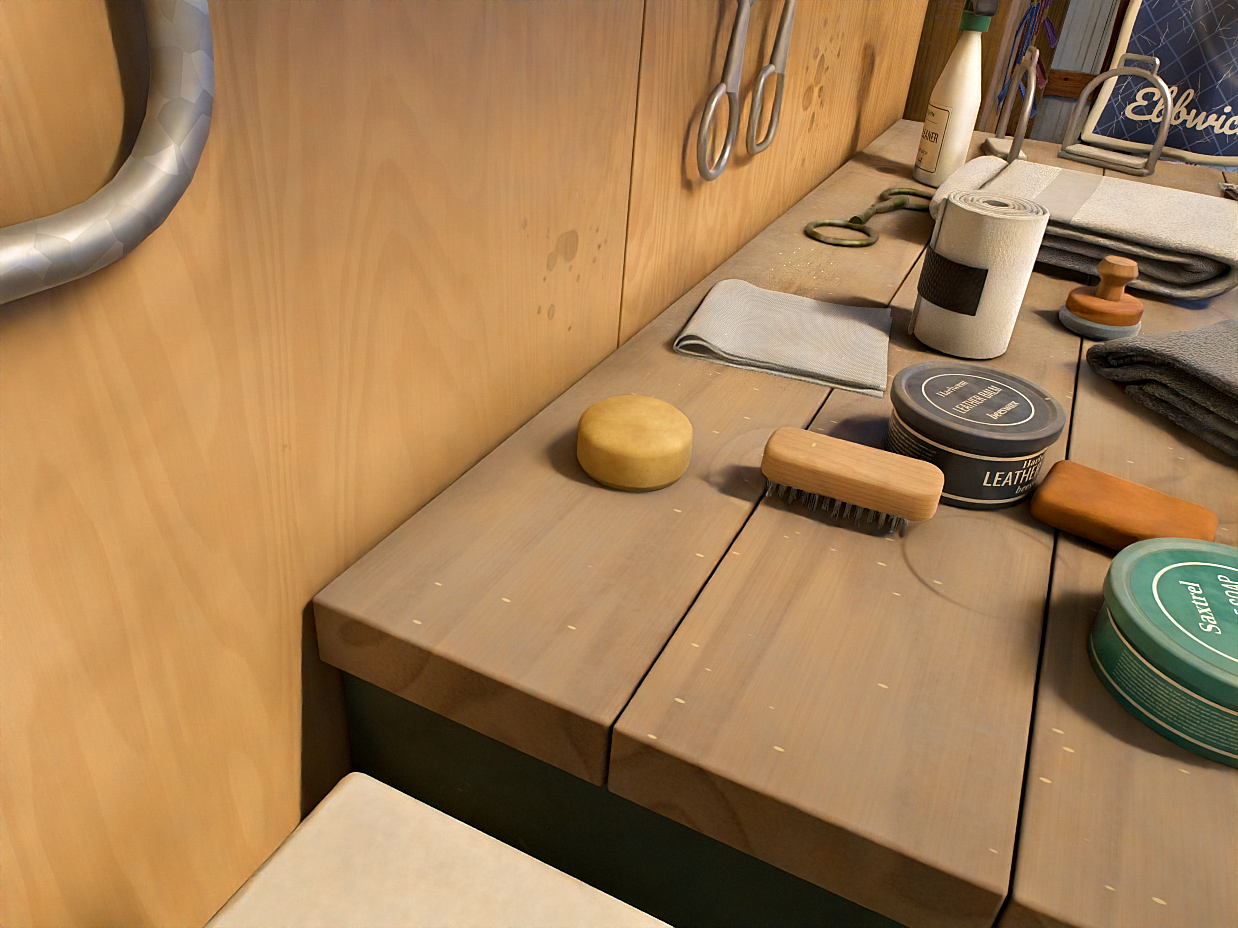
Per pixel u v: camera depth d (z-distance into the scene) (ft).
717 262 2.798
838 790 1.161
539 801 1.456
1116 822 1.149
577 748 1.276
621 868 1.440
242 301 1.127
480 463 1.746
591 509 1.644
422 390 1.541
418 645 1.332
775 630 1.406
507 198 1.609
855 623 1.433
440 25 1.314
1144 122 4.651
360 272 1.311
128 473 1.046
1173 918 1.043
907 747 1.228
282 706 1.440
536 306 1.822
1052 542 1.659
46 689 1.030
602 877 1.474
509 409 1.844
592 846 1.448
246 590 1.285
